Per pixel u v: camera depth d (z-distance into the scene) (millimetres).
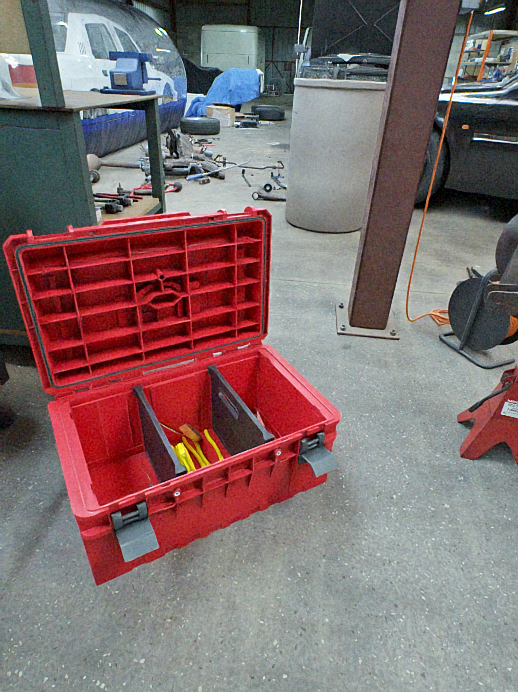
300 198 2798
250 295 1179
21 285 855
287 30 17537
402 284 2204
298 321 1837
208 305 1141
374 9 5565
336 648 800
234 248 1053
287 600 869
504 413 1158
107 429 1079
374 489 1110
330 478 1134
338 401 1401
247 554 948
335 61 6219
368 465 1177
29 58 3708
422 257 2543
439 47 1259
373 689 749
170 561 928
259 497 1008
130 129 5174
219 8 17353
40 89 976
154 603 854
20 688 731
